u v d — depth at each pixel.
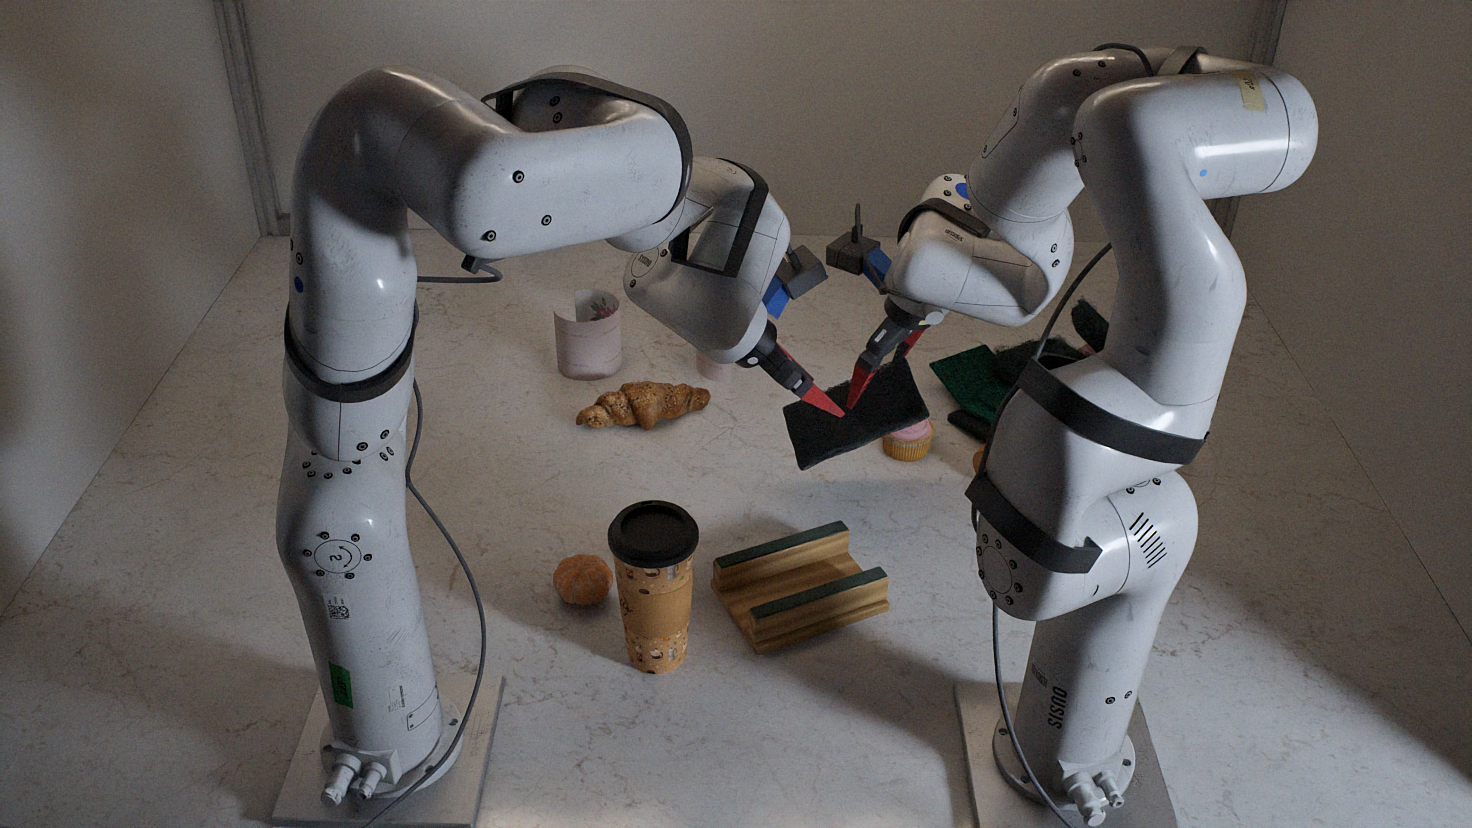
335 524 0.907
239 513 1.394
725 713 1.172
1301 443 1.539
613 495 1.434
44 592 1.281
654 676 1.208
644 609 1.153
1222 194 0.835
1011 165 0.957
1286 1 1.722
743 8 1.769
